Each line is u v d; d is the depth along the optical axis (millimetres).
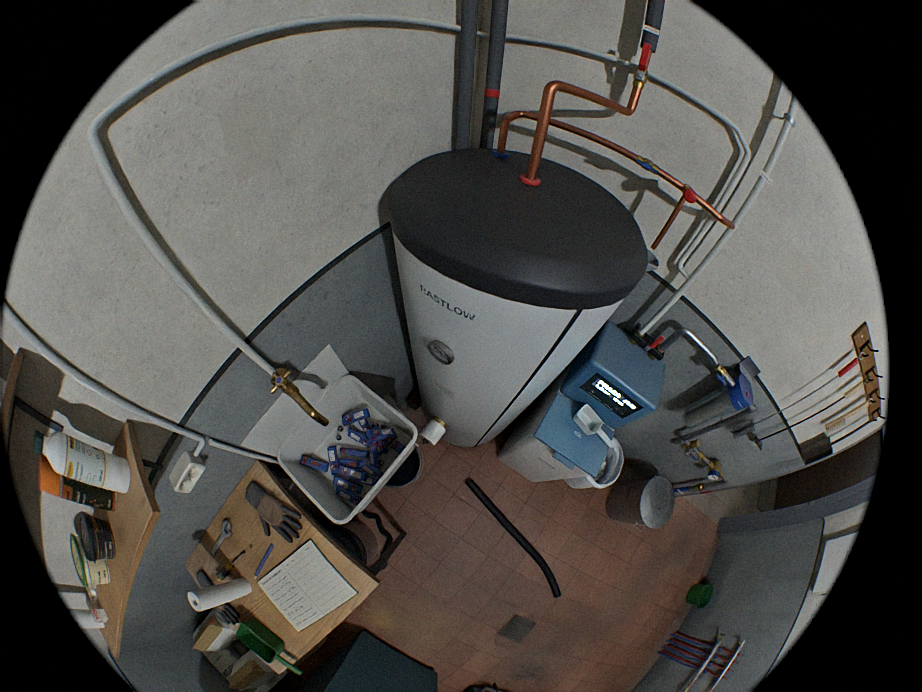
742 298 389
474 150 497
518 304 363
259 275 410
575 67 264
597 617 989
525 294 338
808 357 214
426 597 1135
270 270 427
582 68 256
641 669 609
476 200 360
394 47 226
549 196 383
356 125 346
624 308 774
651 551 1168
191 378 366
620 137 368
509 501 1408
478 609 1097
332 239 517
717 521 1156
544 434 898
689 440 905
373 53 218
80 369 110
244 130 195
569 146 482
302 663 778
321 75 204
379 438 899
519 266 314
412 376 1515
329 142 336
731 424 642
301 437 824
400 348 1169
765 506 1043
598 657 801
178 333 302
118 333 179
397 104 365
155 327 250
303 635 424
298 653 382
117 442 203
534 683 759
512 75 370
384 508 1379
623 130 346
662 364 743
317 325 645
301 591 496
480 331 453
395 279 826
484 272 328
